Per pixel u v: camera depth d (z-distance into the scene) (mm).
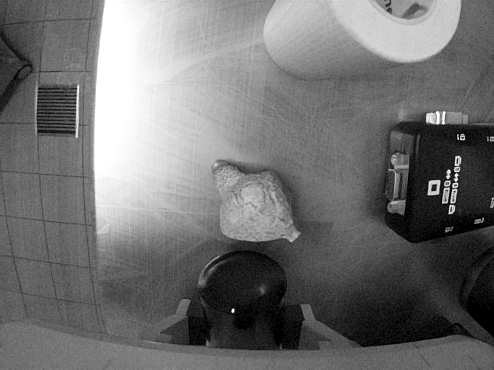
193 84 129
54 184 1054
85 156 1046
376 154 149
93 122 128
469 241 175
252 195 115
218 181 130
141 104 128
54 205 1074
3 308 1157
